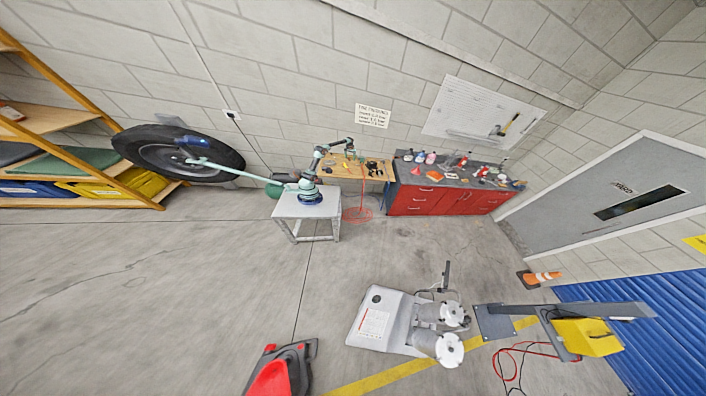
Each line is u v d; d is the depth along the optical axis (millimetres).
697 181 1219
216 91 1154
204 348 1031
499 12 1074
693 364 1266
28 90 988
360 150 1816
